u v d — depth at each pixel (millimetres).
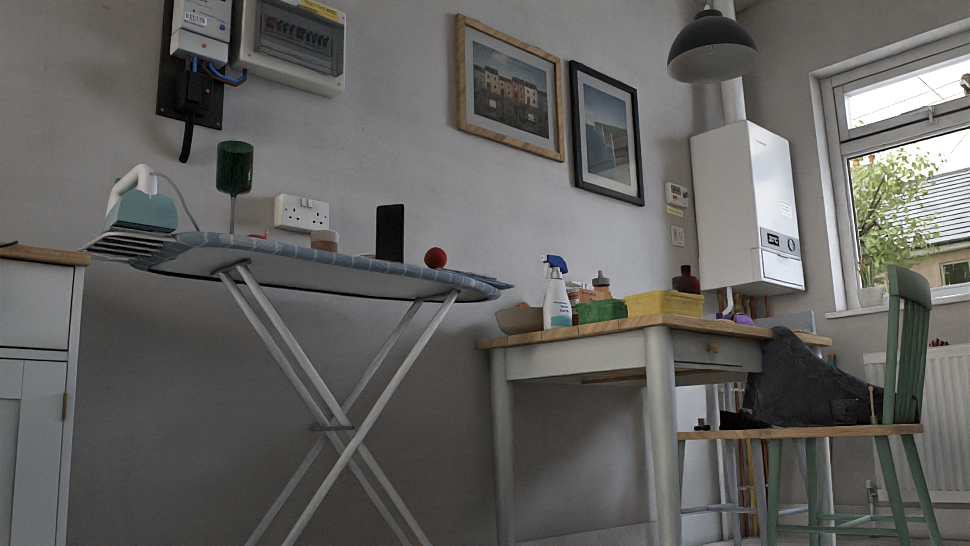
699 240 3540
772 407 2382
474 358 2529
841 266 3626
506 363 2472
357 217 2307
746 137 3429
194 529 1838
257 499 1957
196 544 1836
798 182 3712
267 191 2119
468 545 2388
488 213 2679
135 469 1771
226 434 1931
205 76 1971
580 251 2981
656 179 3416
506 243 2715
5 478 1254
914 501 3076
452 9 2723
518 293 2715
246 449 1960
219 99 2052
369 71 2427
